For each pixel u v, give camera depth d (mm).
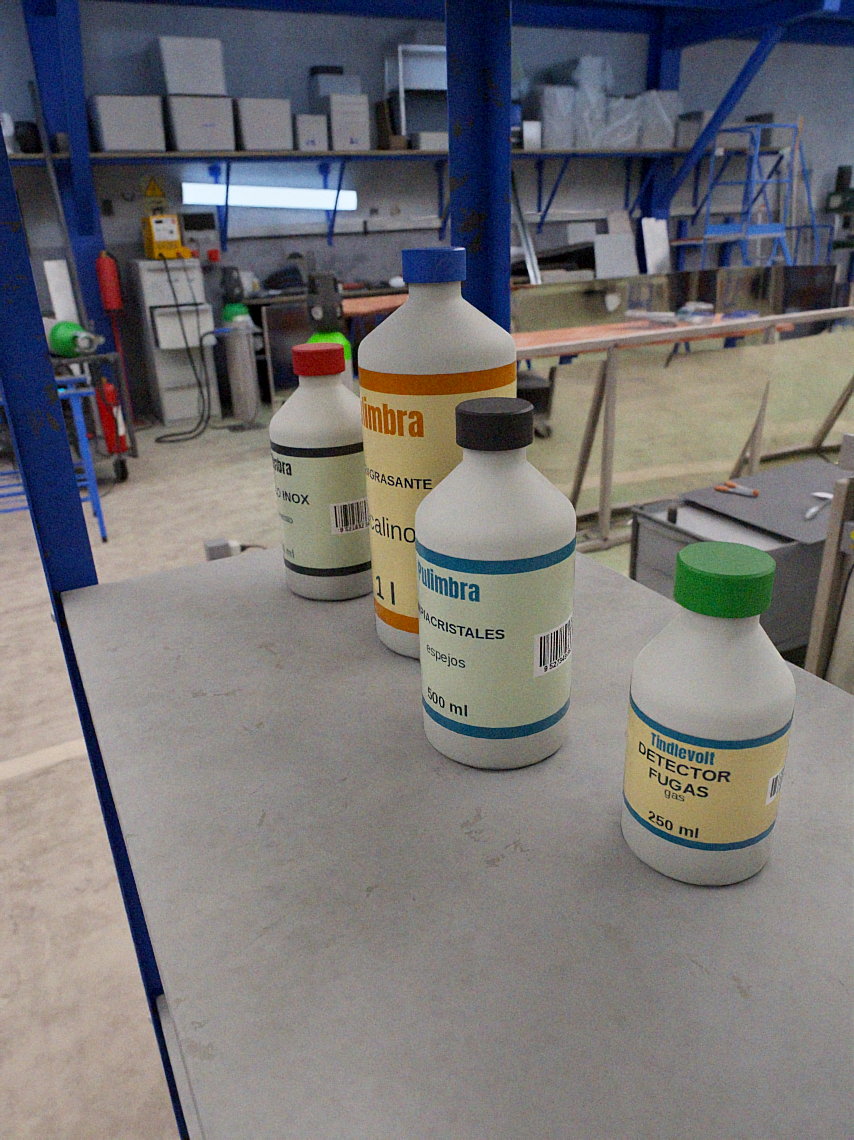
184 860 351
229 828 369
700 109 9260
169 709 460
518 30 8033
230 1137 245
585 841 353
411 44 7289
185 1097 690
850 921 309
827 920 310
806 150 10139
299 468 542
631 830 340
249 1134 245
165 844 361
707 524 3060
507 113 619
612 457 4064
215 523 4834
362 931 313
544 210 8673
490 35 617
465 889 331
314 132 6939
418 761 408
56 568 612
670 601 560
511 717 384
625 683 467
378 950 305
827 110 10077
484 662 373
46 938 2070
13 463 5733
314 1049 270
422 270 431
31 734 2902
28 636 3594
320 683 480
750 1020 273
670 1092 252
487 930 311
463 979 292
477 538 351
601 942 304
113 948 2033
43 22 6161
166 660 511
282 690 474
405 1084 258
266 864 347
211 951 307
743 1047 265
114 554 4443
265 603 581
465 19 612
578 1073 259
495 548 351
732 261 10202
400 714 447
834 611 2552
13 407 563
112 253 7098
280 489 561
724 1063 260
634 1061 262
